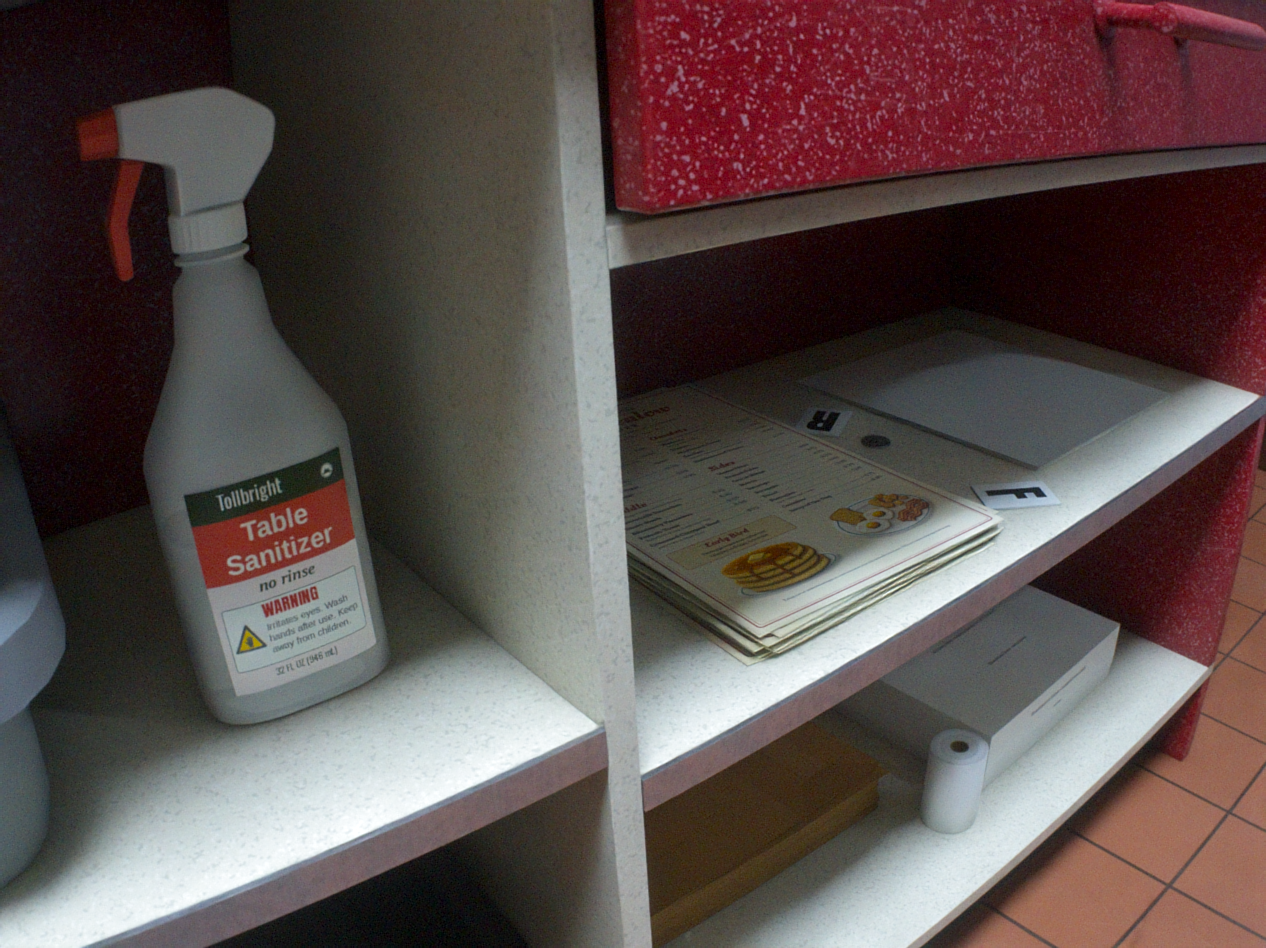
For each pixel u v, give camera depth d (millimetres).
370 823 404
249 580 438
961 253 1173
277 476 433
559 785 449
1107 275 1017
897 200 471
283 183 611
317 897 386
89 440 667
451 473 513
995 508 715
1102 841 992
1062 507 713
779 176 392
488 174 402
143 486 703
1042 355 1015
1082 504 715
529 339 412
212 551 426
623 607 441
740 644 581
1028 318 1122
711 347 998
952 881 803
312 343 641
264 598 445
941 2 419
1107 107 527
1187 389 924
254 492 428
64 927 337
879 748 977
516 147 379
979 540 660
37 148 582
